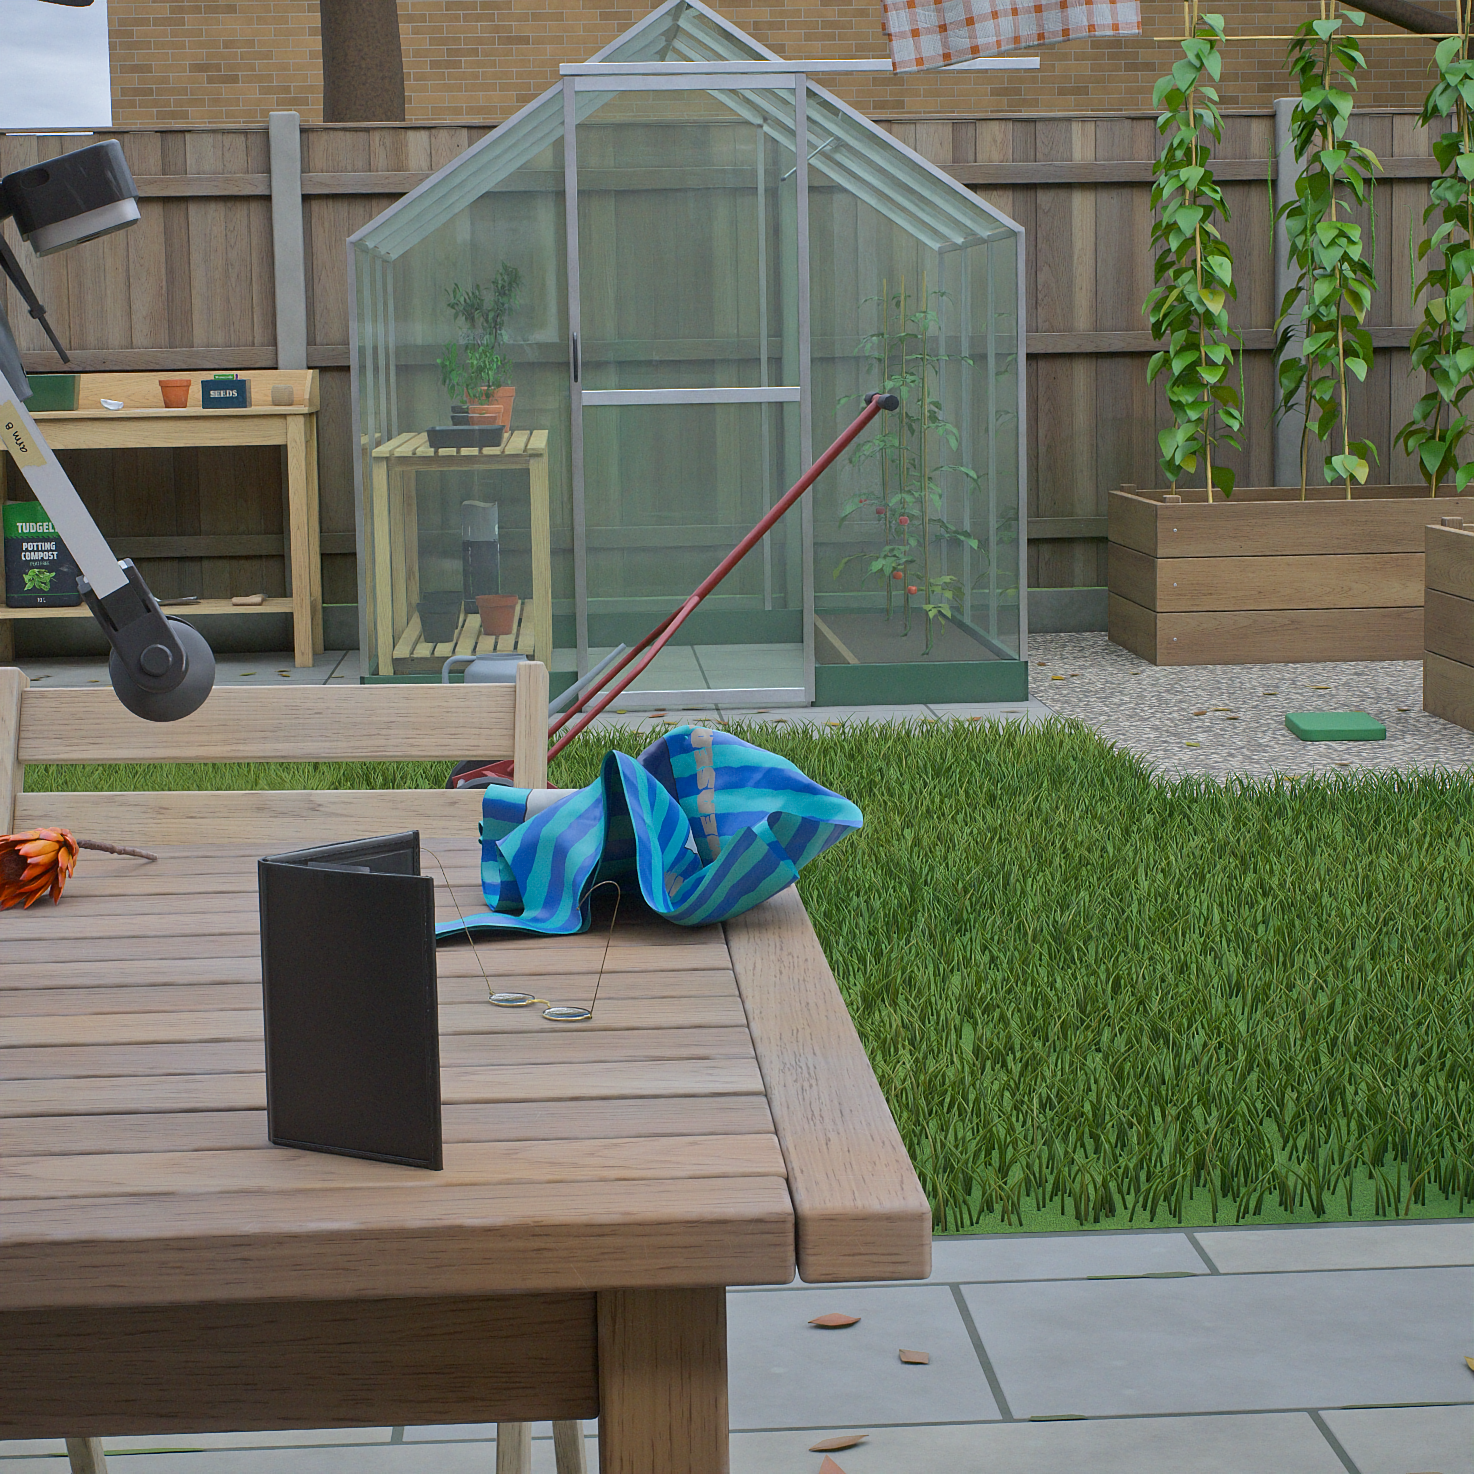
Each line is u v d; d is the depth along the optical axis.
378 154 10.743
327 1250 1.143
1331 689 9.188
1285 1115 4.222
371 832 2.415
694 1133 1.268
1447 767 7.521
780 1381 3.182
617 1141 1.252
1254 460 11.056
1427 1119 4.146
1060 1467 2.926
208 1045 1.440
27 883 1.819
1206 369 9.937
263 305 10.786
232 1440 3.038
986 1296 3.450
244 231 10.756
